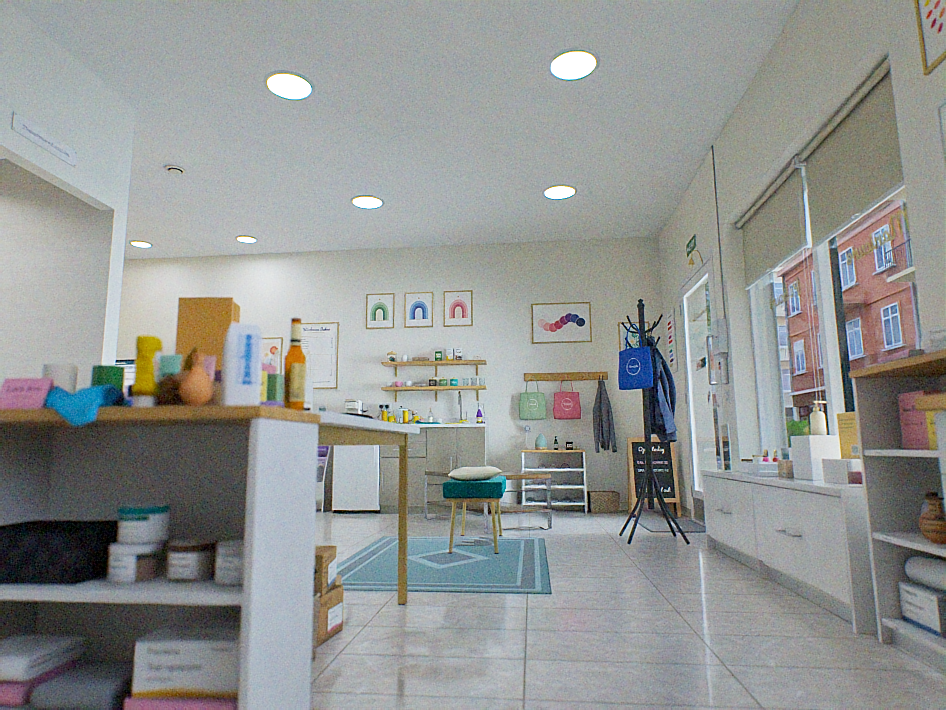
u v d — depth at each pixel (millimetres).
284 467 1220
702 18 3271
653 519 5451
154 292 7218
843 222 2988
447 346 6731
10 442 1354
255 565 1083
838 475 2447
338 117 4221
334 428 1700
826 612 2379
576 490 6336
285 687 1200
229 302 1721
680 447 5895
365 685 1681
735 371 4306
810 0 3029
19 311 3833
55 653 1232
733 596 2643
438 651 1957
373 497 6074
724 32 3383
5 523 1336
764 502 2915
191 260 7227
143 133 4414
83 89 3618
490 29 3344
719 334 4419
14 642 1264
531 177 5182
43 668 1203
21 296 3847
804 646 1979
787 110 3323
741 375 4297
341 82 3818
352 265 6995
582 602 2560
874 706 1521
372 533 4689
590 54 3544
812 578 2429
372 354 6812
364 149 4675
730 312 4370
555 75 3751
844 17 2713
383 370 6771
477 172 5080
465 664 1838
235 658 1124
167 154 4730
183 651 1128
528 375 6567
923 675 1723
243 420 1205
